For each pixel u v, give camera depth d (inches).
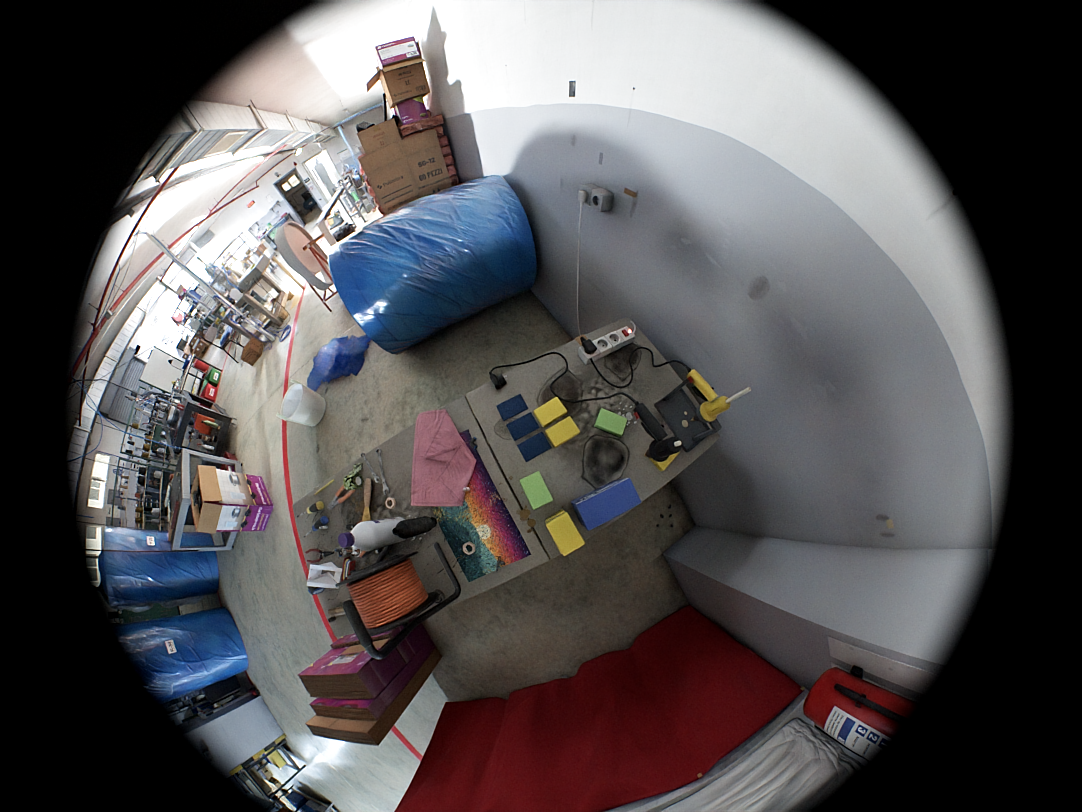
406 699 21.15
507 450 26.23
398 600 14.12
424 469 25.69
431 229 35.83
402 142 38.28
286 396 51.70
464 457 25.38
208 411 43.92
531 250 47.19
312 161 120.87
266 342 78.72
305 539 22.45
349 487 23.22
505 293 57.48
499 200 37.49
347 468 26.00
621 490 19.48
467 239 39.45
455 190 35.86
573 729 19.07
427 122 35.60
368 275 35.05
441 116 35.67
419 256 37.43
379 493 24.88
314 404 55.89
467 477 24.85
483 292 52.12
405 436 27.21
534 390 28.50
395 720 15.73
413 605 14.76
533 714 24.53
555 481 24.92
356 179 99.07
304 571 43.37
